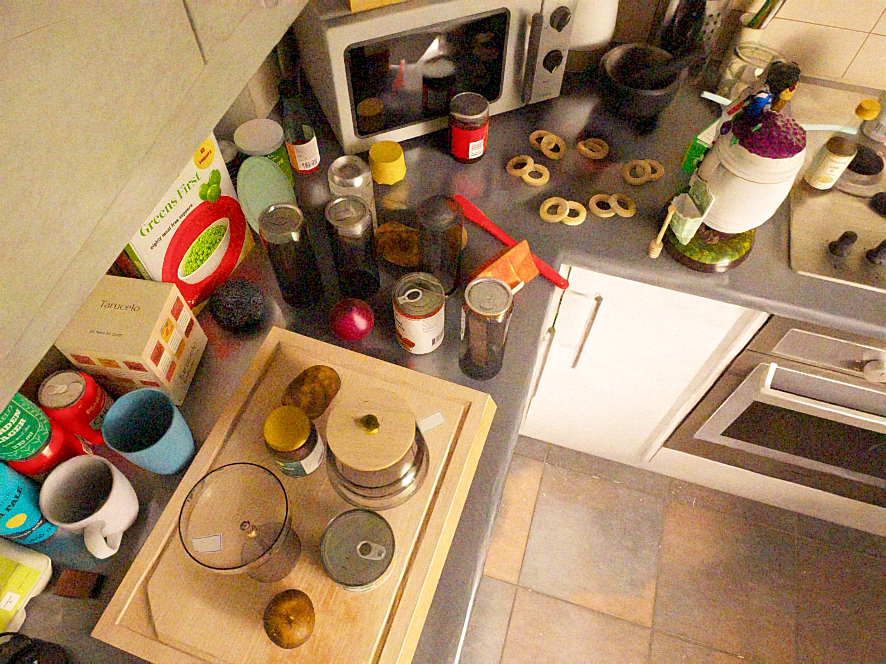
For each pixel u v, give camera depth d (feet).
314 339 2.917
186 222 2.780
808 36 3.993
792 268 3.280
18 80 1.009
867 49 3.953
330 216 2.747
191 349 2.878
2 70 0.976
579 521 5.550
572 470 5.807
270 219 2.725
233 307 2.983
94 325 2.532
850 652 5.008
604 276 3.495
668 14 3.804
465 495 2.612
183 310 2.756
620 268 3.318
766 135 2.775
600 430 5.066
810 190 3.572
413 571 2.369
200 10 1.462
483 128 3.499
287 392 2.602
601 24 3.884
